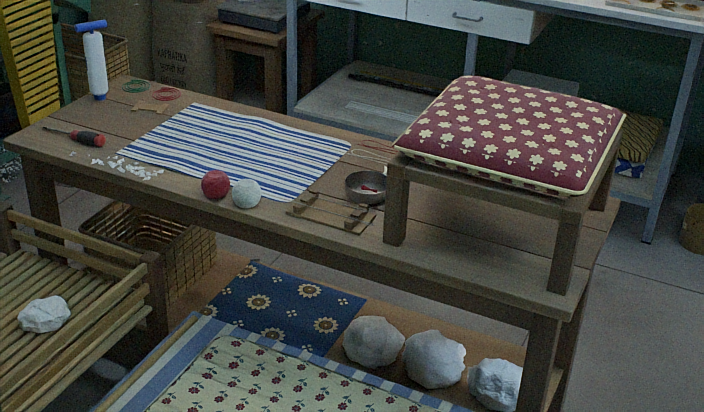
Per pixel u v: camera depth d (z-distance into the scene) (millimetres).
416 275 1885
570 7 2977
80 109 2454
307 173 2187
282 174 2179
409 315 2530
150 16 4145
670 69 3572
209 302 2546
